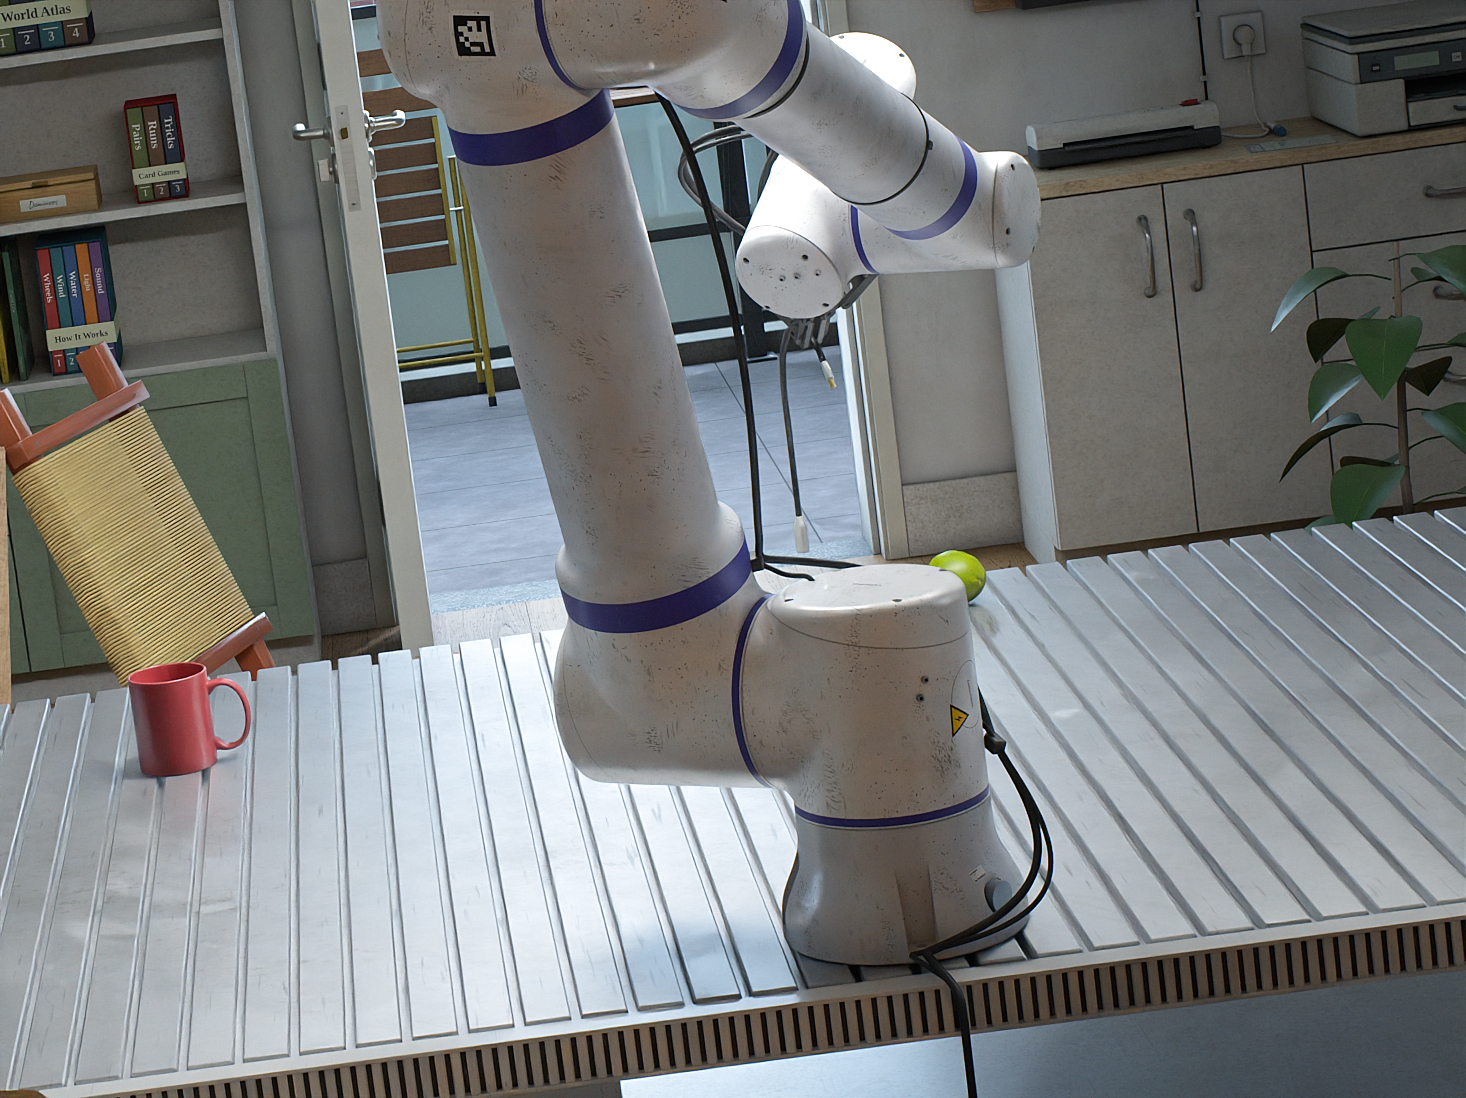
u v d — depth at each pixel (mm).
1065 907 3291
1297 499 7228
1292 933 3149
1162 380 7199
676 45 3001
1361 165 7134
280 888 3643
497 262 3173
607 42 3018
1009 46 7592
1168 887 3318
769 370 9896
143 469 5564
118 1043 3279
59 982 3461
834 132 3218
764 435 9103
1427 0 7420
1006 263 3471
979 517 7712
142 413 5643
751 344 10051
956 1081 4302
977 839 3222
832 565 3319
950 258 3478
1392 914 3160
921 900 3203
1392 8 7372
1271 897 3231
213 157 7618
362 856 3706
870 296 7653
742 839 3632
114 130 7614
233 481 7402
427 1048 3169
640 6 2992
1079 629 4151
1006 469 7715
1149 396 7204
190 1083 3168
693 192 3564
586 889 3510
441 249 9950
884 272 3542
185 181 7389
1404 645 3913
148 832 3888
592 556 3256
